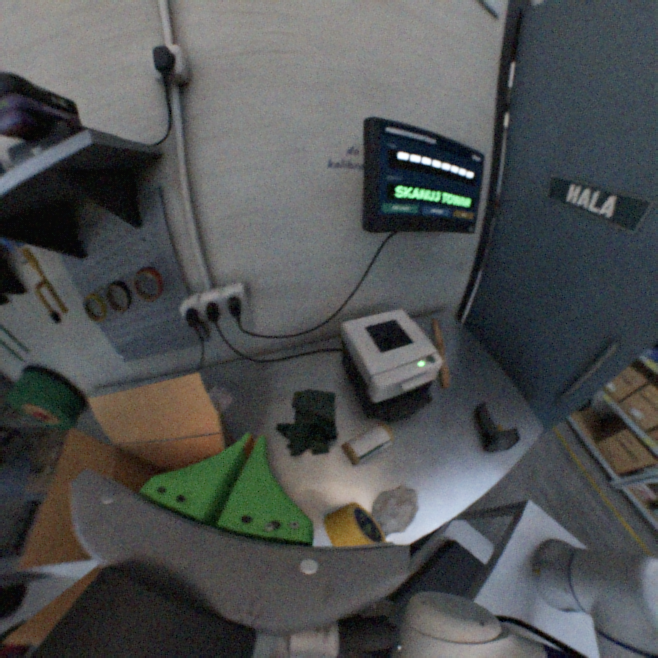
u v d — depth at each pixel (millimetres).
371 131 302
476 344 759
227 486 78
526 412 488
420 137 320
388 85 297
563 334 459
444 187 418
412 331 576
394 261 698
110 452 235
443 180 405
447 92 310
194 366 703
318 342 799
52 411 345
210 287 529
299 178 448
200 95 214
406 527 302
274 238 532
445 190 425
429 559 542
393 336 563
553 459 834
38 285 204
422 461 454
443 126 399
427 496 374
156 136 235
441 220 483
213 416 330
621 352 227
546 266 494
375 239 625
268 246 541
